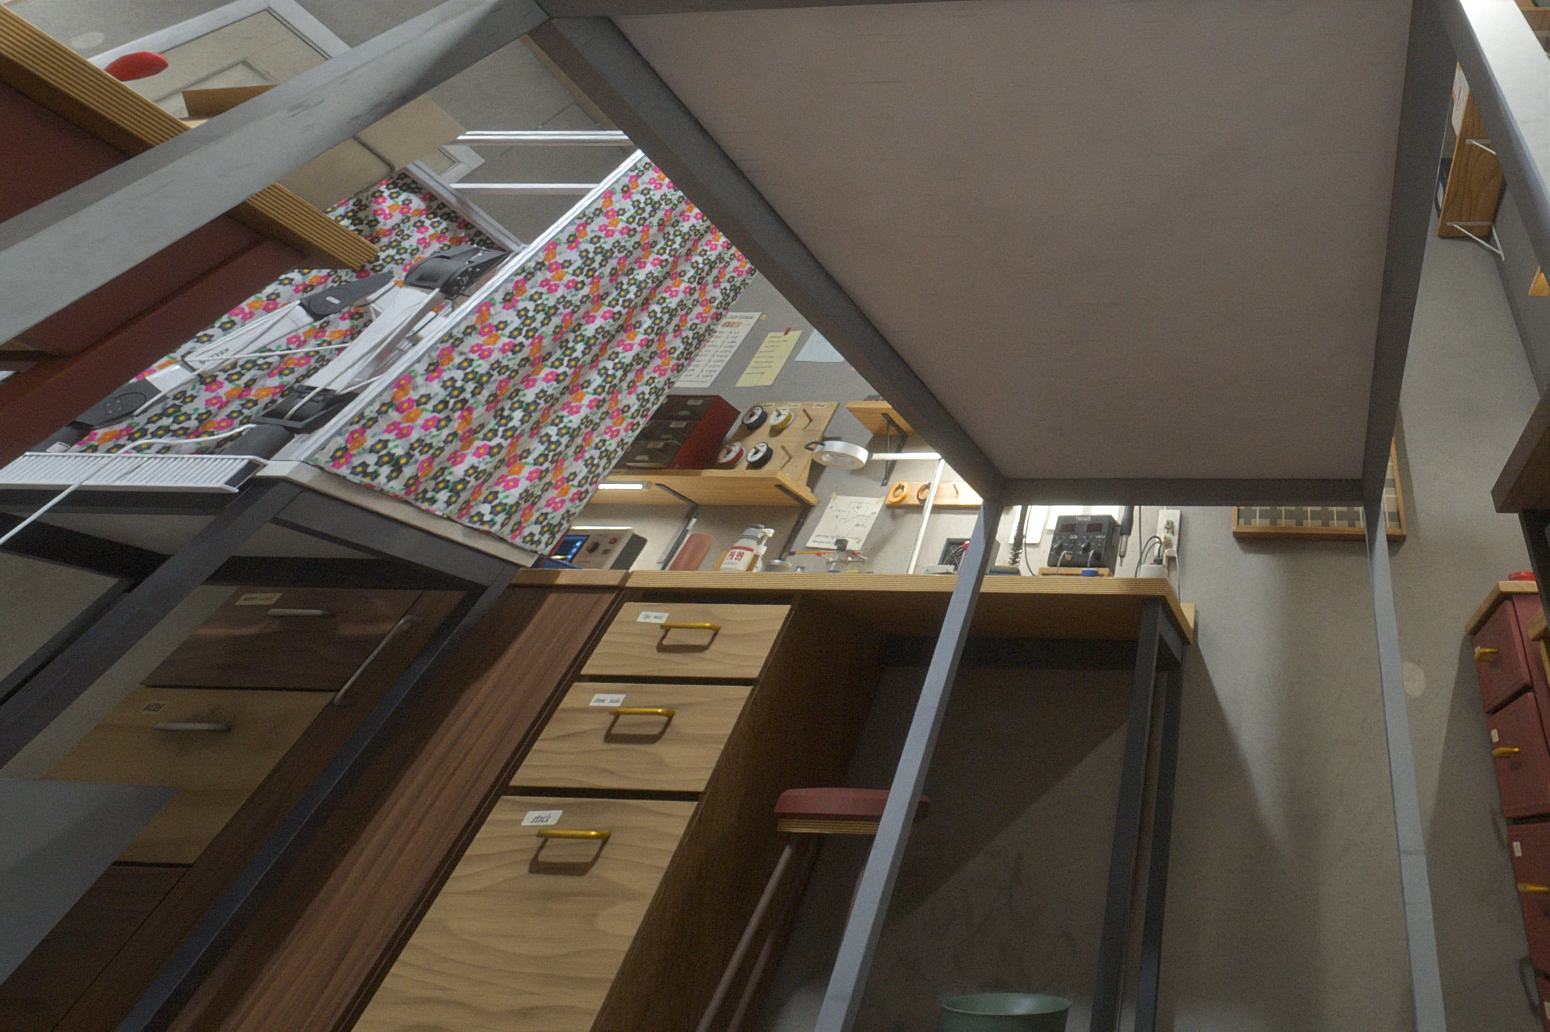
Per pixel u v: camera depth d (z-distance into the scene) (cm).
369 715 116.7
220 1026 99.9
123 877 112.4
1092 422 102.0
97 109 57.9
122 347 60.3
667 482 192.1
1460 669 166.3
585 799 117.6
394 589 134.6
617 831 114.3
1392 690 92.8
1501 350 234.6
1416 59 49.4
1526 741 129.7
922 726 92.8
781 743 135.7
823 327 77.4
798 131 60.9
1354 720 159.7
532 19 47.3
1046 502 116.1
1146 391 94.6
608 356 154.1
